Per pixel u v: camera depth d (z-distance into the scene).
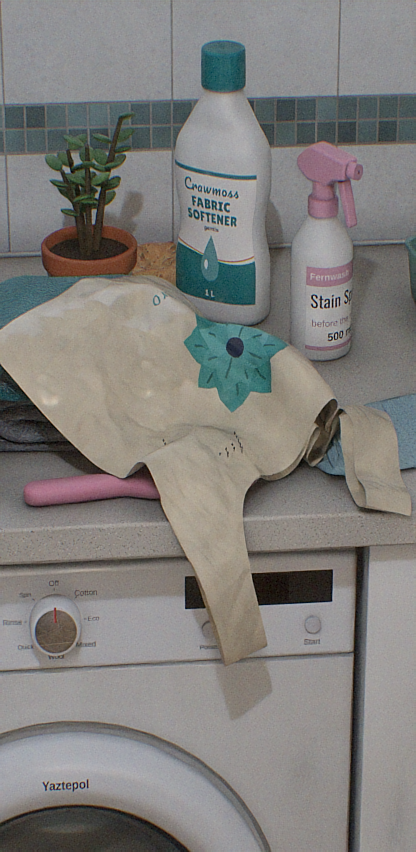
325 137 2.506
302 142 2.505
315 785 2.181
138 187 2.506
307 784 2.179
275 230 2.546
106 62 2.442
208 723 2.137
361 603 2.105
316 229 2.238
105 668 2.101
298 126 2.497
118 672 2.103
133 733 2.142
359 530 2.008
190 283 2.358
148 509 2.003
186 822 2.124
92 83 2.450
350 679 2.135
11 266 2.494
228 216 2.307
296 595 2.085
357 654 2.144
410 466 2.072
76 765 2.091
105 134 2.475
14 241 2.515
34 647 2.077
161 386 2.066
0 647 2.073
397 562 2.049
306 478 2.058
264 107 2.483
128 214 2.517
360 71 2.479
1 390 2.049
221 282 2.337
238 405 2.075
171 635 2.088
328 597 2.090
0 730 2.114
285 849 2.208
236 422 2.067
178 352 2.070
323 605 2.093
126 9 2.421
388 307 2.406
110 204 2.510
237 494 1.994
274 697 2.134
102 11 2.418
